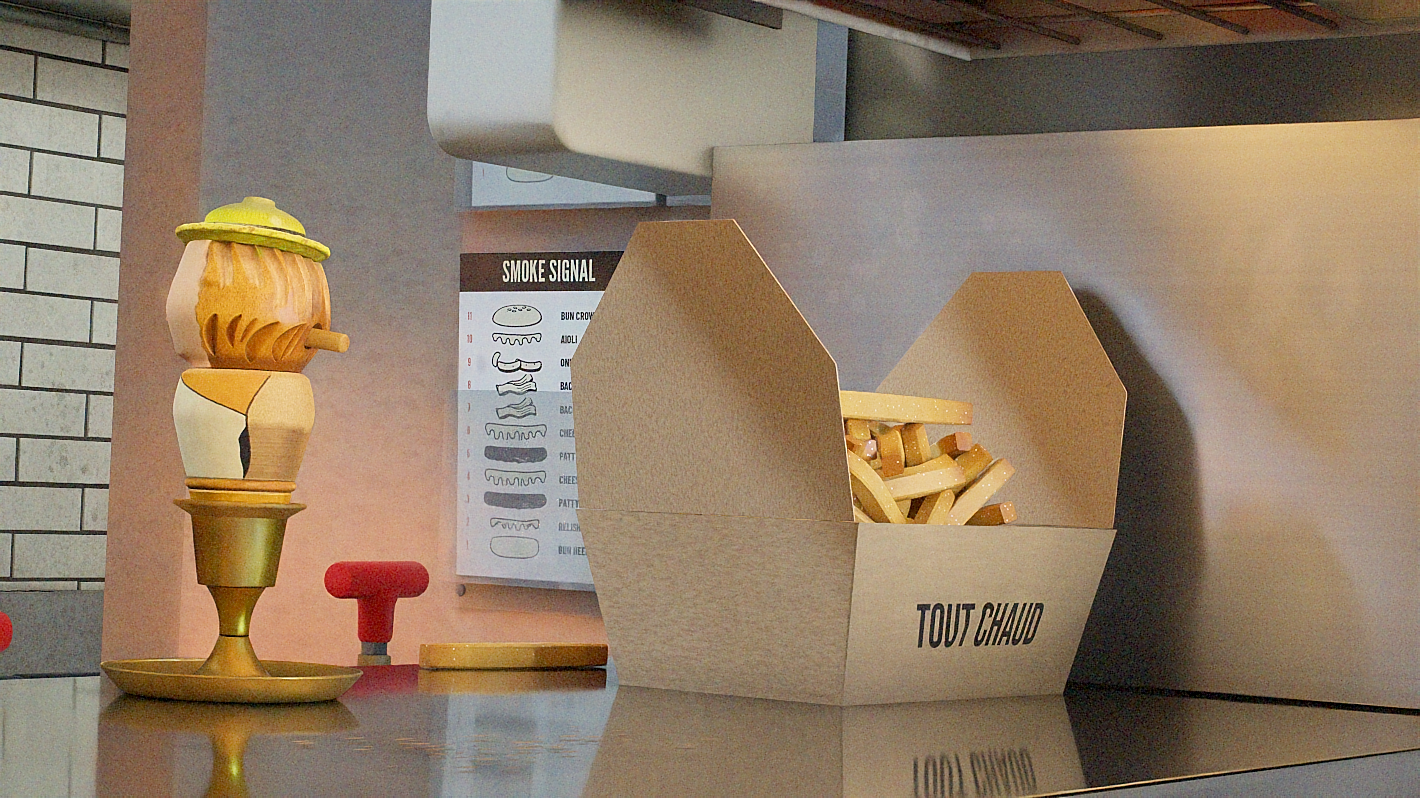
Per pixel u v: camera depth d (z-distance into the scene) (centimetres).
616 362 86.0
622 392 86.1
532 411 132.9
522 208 135.2
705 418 84.3
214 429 76.3
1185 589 94.6
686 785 59.1
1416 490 90.3
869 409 88.3
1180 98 105.8
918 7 98.8
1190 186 95.2
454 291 137.6
